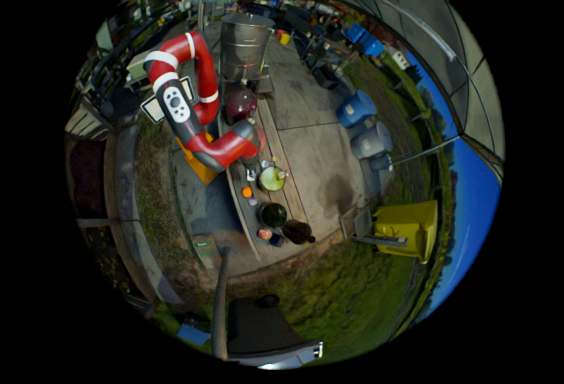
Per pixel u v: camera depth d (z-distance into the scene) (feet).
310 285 3.524
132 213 2.116
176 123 0.794
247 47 2.652
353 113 6.557
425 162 17.074
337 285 3.735
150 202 2.790
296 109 6.721
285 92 6.921
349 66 13.095
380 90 15.223
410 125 18.004
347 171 6.518
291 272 3.680
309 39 12.510
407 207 4.408
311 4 30.331
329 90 8.679
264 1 15.382
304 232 2.791
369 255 4.985
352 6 5.370
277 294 3.038
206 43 0.889
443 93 2.845
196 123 0.919
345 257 4.657
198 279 2.335
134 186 2.597
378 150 5.678
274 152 3.284
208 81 1.358
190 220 3.317
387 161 6.507
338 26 19.899
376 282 4.282
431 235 1.967
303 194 5.209
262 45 2.874
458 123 2.216
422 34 1.667
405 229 3.450
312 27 6.569
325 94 8.261
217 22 8.313
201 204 3.706
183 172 3.814
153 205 2.811
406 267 5.713
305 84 7.874
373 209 6.367
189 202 3.547
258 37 2.478
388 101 15.105
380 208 6.252
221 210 3.909
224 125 3.050
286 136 5.902
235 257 3.373
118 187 2.027
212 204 3.865
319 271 4.005
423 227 2.341
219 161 1.041
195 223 3.354
